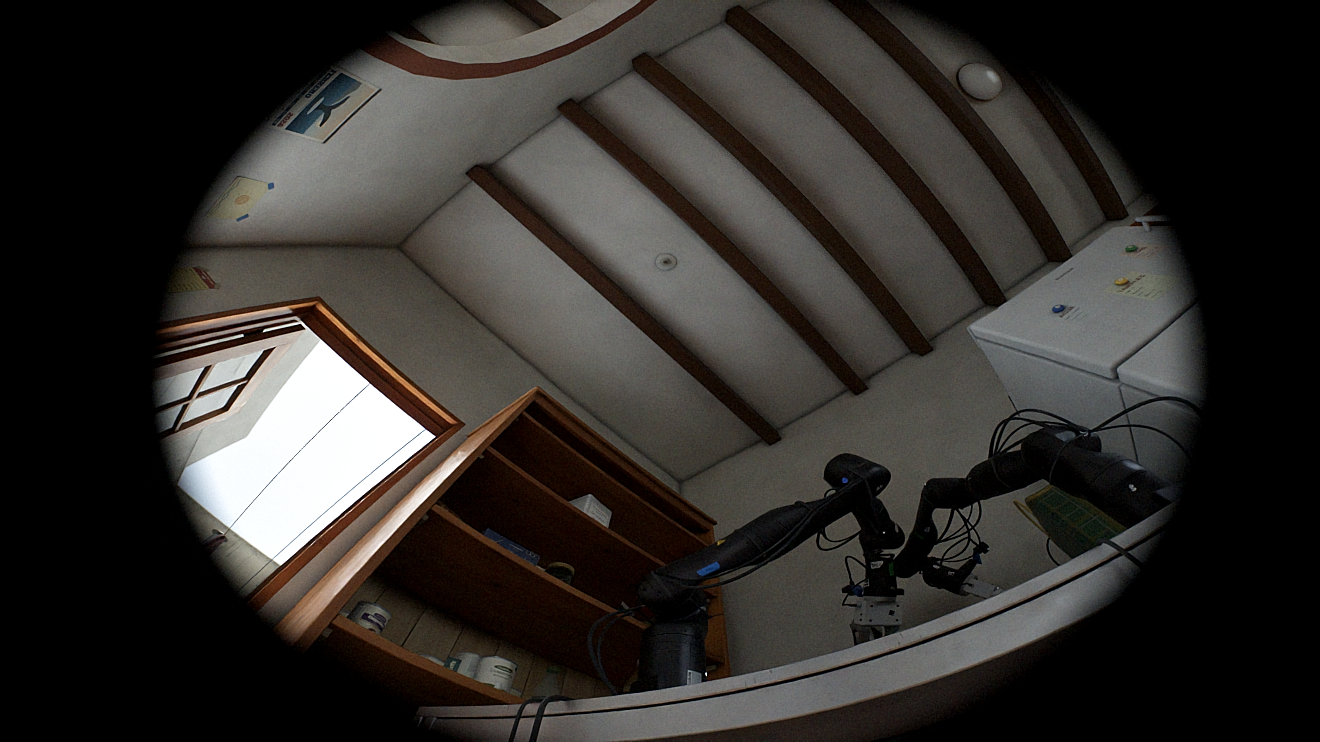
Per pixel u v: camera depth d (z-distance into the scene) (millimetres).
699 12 1539
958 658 214
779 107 1959
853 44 1785
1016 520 1122
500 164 2069
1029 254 2255
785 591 1470
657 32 1574
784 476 2210
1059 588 222
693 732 236
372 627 503
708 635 1123
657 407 2647
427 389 1603
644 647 496
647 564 1198
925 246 2257
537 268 2307
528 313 2409
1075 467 452
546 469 1384
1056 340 806
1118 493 378
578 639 928
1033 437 539
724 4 1550
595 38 1389
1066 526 654
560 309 2402
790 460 2315
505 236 2231
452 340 2026
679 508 1613
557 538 1156
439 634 825
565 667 997
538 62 1363
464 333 2173
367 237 1878
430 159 1614
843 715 227
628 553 1179
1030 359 915
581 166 2088
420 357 1715
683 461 2805
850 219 2205
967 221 2189
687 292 2371
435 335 1933
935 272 2317
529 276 2324
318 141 1025
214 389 1235
